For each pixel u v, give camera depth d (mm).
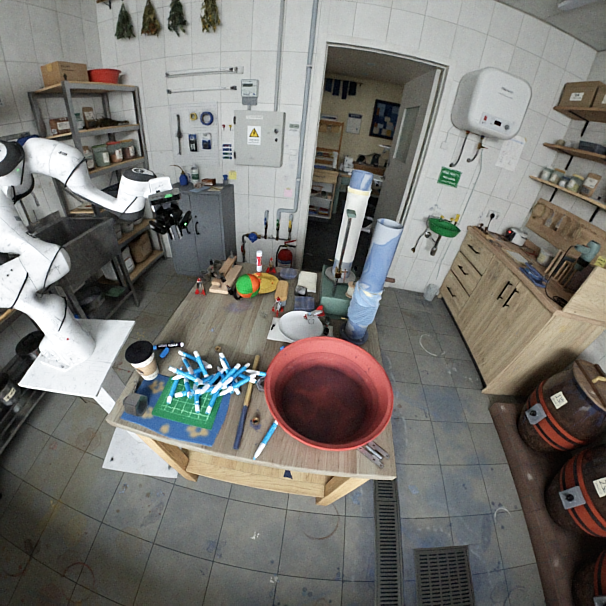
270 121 1650
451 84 1336
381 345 1964
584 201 1231
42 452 1039
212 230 2117
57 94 1177
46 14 821
